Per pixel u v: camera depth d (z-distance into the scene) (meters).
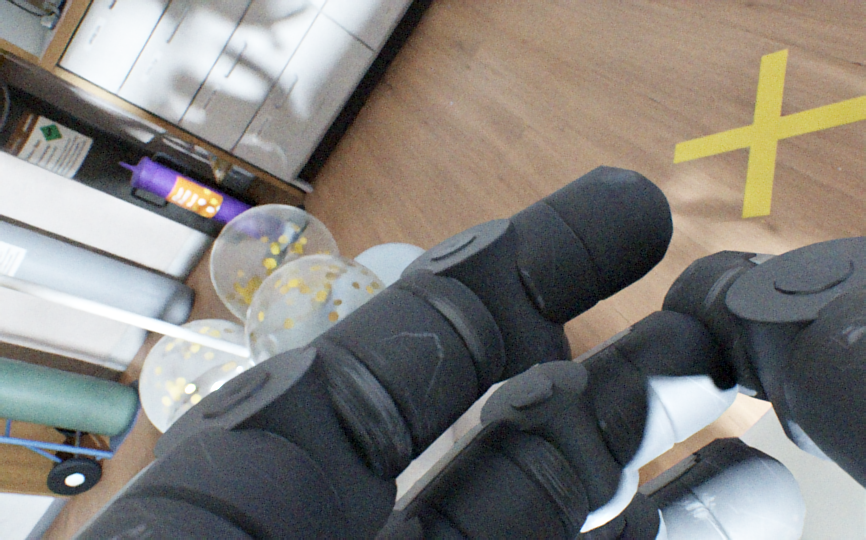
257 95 2.204
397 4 2.227
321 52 2.211
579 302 0.104
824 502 0.262
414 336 0.089
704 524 0.116
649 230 0.103
